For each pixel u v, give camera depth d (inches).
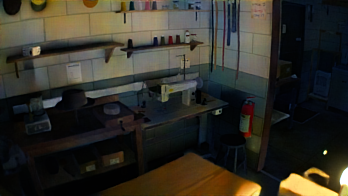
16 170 54.71
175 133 122.09
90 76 97.78
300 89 196.67
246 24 105.20
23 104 84.29
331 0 170.05
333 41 187.31
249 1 100.95
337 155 120.47
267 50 99.07
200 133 131.14
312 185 40.30
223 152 132.81
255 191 56.50
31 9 77.71
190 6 111.44
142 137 99.92
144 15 103.90
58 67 89.46
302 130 153.00
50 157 85.01
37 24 80.62
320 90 195.43
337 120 164.53
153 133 122.28
